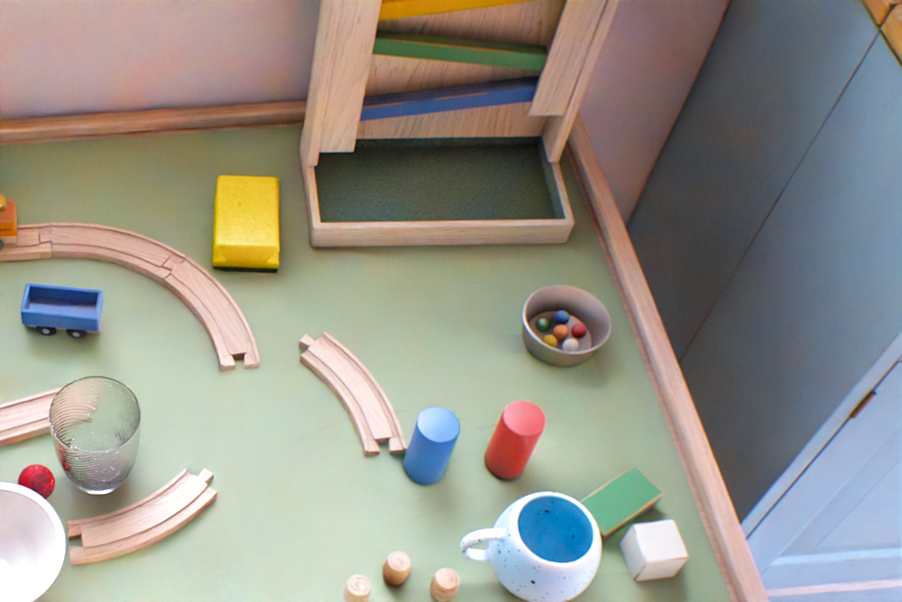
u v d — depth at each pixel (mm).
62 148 1472
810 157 1287
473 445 1244
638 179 1662
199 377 1293
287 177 1443
